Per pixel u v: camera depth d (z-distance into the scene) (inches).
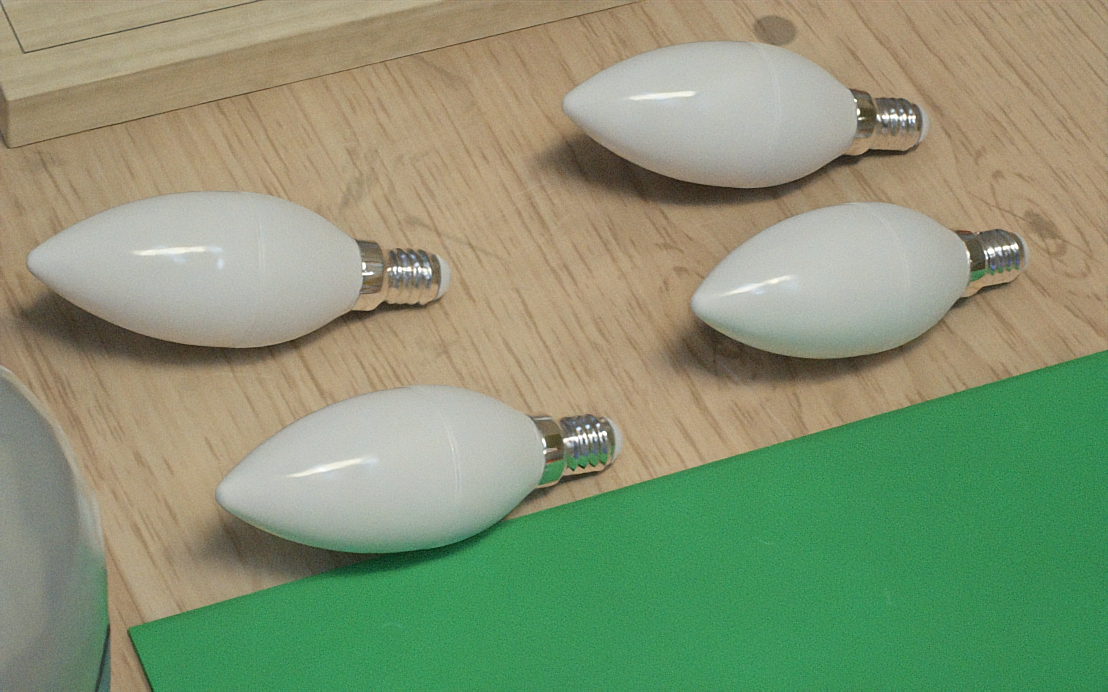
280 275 28.79
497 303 30.46
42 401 29.07
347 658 27.42
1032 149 32.65
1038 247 31.73
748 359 30.33
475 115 32.12
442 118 32.04
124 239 28.39
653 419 29.70
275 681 27.19
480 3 32.44
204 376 29.47
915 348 30.65
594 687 27.50
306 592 27.84
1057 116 33.01
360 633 27.61
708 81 30.54
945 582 28.67
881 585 28.57
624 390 29.90
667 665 27.73
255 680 27.17
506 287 30.61
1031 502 29.40
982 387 30.28
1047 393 30.32
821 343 29.35
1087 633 28.46
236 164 31.31
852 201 31.88
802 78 31.03
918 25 33.72
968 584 28.68
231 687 27.10
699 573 28.44
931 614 28.41
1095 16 34.11
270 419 29.21
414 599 27.92
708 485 29.12
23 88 30.70
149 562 27.99
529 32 33.01
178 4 31.71
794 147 30.97
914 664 28.03
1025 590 28.71
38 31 31.24
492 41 32.86
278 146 31.54
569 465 28.73
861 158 32.30
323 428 27.16
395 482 27.12
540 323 30.35
